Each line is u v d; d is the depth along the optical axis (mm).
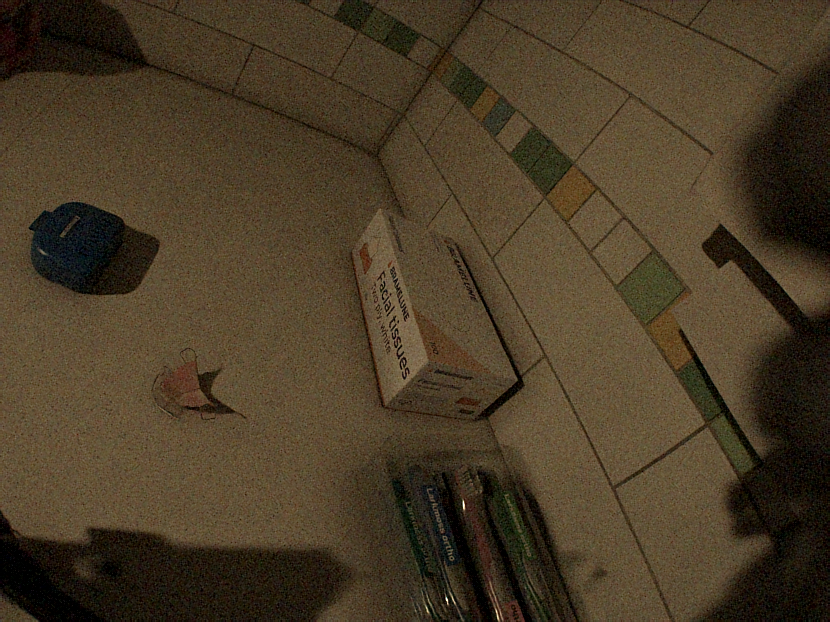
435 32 718
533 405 439
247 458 300
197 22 602
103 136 441
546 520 389
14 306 257
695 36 348
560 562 362
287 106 757
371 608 267
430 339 395
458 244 600
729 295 253
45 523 188
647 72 394
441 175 674
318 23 661
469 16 707
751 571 229
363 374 429
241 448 303
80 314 291
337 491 323
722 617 233
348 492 327
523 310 480
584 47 474
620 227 397
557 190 473
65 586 173
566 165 469
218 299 387
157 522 231
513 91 571
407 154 778
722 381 239
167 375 306
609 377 375
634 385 353
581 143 456
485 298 534
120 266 343
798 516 180
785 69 186
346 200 664
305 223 556
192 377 309
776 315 224
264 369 365
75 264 285
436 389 408
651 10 396
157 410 283
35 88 420
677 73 363
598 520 345
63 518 197
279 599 240
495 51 626
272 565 254
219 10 598
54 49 500
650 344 349
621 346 372
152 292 347
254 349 373
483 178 586
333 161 741
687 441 302
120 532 213
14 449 201
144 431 266
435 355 383
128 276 342
